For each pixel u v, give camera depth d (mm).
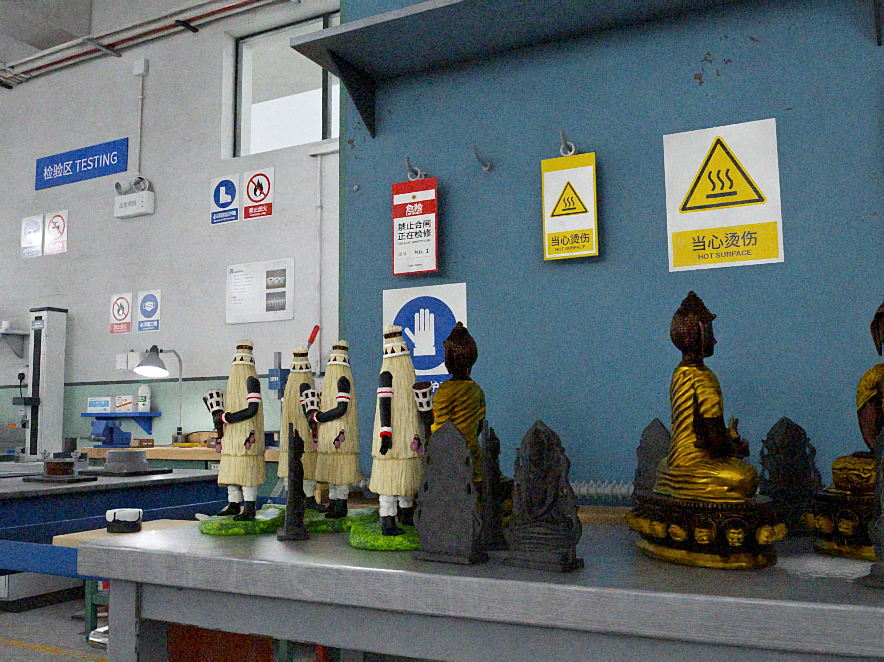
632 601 528
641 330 995
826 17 930
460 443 653
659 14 1011
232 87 4479
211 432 4220
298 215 4093
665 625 517
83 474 1749
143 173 4616
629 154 1021
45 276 4917
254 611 687
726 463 617
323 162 4053
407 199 1131
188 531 837
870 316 883
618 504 989
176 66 4577
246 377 851
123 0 4832
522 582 563
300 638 664
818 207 917
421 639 616
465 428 845
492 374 1078
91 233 4766
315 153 4031
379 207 1180
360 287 1183
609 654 552
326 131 4187
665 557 629
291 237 4100
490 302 1089
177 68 4572
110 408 4376
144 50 4708
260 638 1037
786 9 951
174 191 4493
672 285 983
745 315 942
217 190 4347
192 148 4462
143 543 754
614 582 553
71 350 4754
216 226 4331
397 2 1199
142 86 4672
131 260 4596
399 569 613
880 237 886
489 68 1121
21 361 4949
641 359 992
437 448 665
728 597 503
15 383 4956
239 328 4198
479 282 1098
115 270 4647
